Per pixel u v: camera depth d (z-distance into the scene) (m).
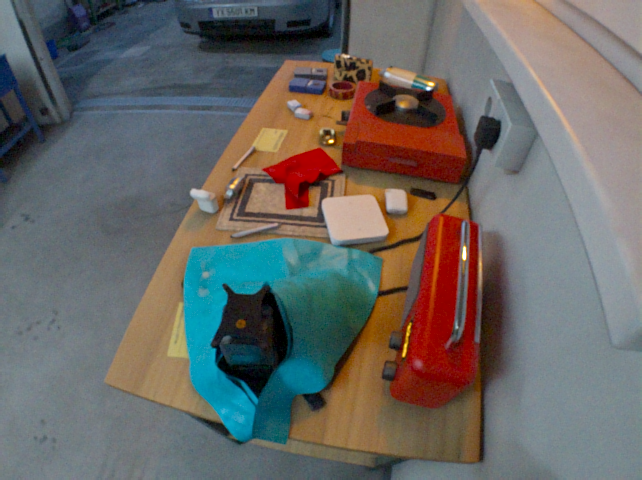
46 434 1.130
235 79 2.920
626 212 0.133
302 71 1.072
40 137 2.389
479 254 0.445
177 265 0.627
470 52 0.833
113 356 1.373
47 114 2.538
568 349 0.305
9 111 2.337
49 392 1.243
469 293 0.416
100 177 2.106
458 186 0.767
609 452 0.203
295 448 0.996
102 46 3.935
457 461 0.428
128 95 2.840
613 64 0.278
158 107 2.651
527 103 0.235
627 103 0.217
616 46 0.267
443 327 0.388
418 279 0.457
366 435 0.454
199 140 2.320
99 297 1.551
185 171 2.113
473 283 0.425
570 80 0.227
